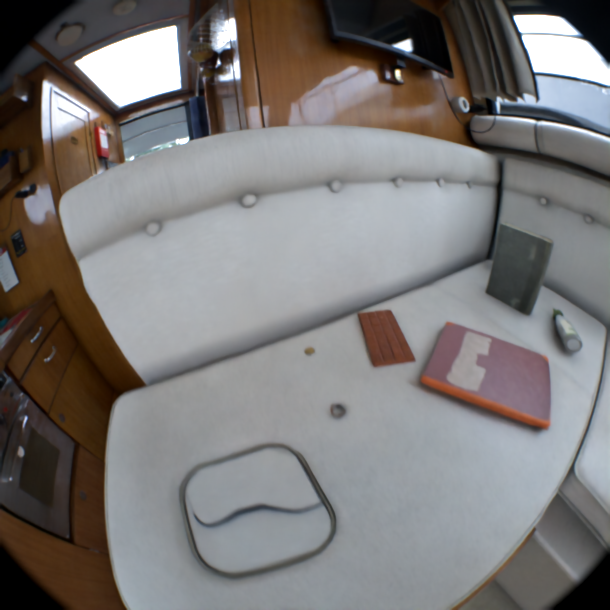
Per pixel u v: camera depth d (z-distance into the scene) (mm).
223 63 385
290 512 220
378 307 534
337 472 249
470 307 492
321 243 442
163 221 331
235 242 382
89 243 263
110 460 249
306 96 385
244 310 440
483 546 117
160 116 1878
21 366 407
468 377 308
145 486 223
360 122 461
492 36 186
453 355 353
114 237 286
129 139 2170
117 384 1091
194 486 243
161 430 307
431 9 251
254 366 420
